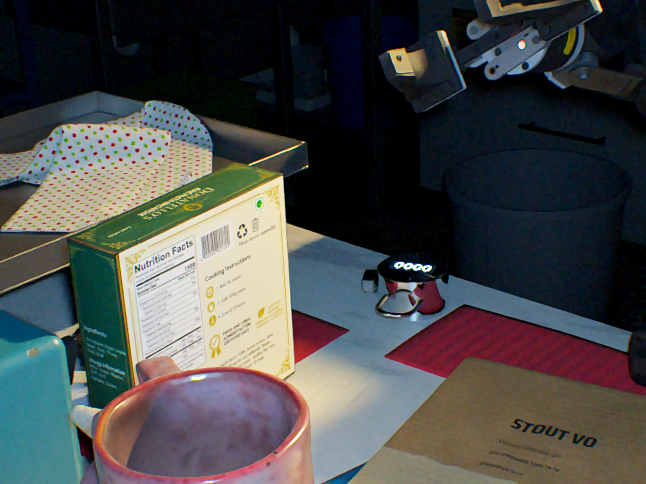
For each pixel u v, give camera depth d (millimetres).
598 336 757
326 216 3299
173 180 864
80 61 3430
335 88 3369
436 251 3049
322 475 630
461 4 3066
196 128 949
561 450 633
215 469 550
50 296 847
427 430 656
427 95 867
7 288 711
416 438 649
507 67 847
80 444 666
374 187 3311
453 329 772
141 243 595
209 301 647
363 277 809
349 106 3356
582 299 2152
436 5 3121
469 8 3053
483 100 3102
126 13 2765
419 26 3182
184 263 624
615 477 608
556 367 721
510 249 2107
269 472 464
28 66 2831
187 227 620
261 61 3975
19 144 964
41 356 570
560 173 2352
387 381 717
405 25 3435
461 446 640
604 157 2909
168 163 898
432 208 3319
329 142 3885
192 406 535
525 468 619
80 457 606
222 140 940
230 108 3140
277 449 469
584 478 609
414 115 3466
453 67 853
